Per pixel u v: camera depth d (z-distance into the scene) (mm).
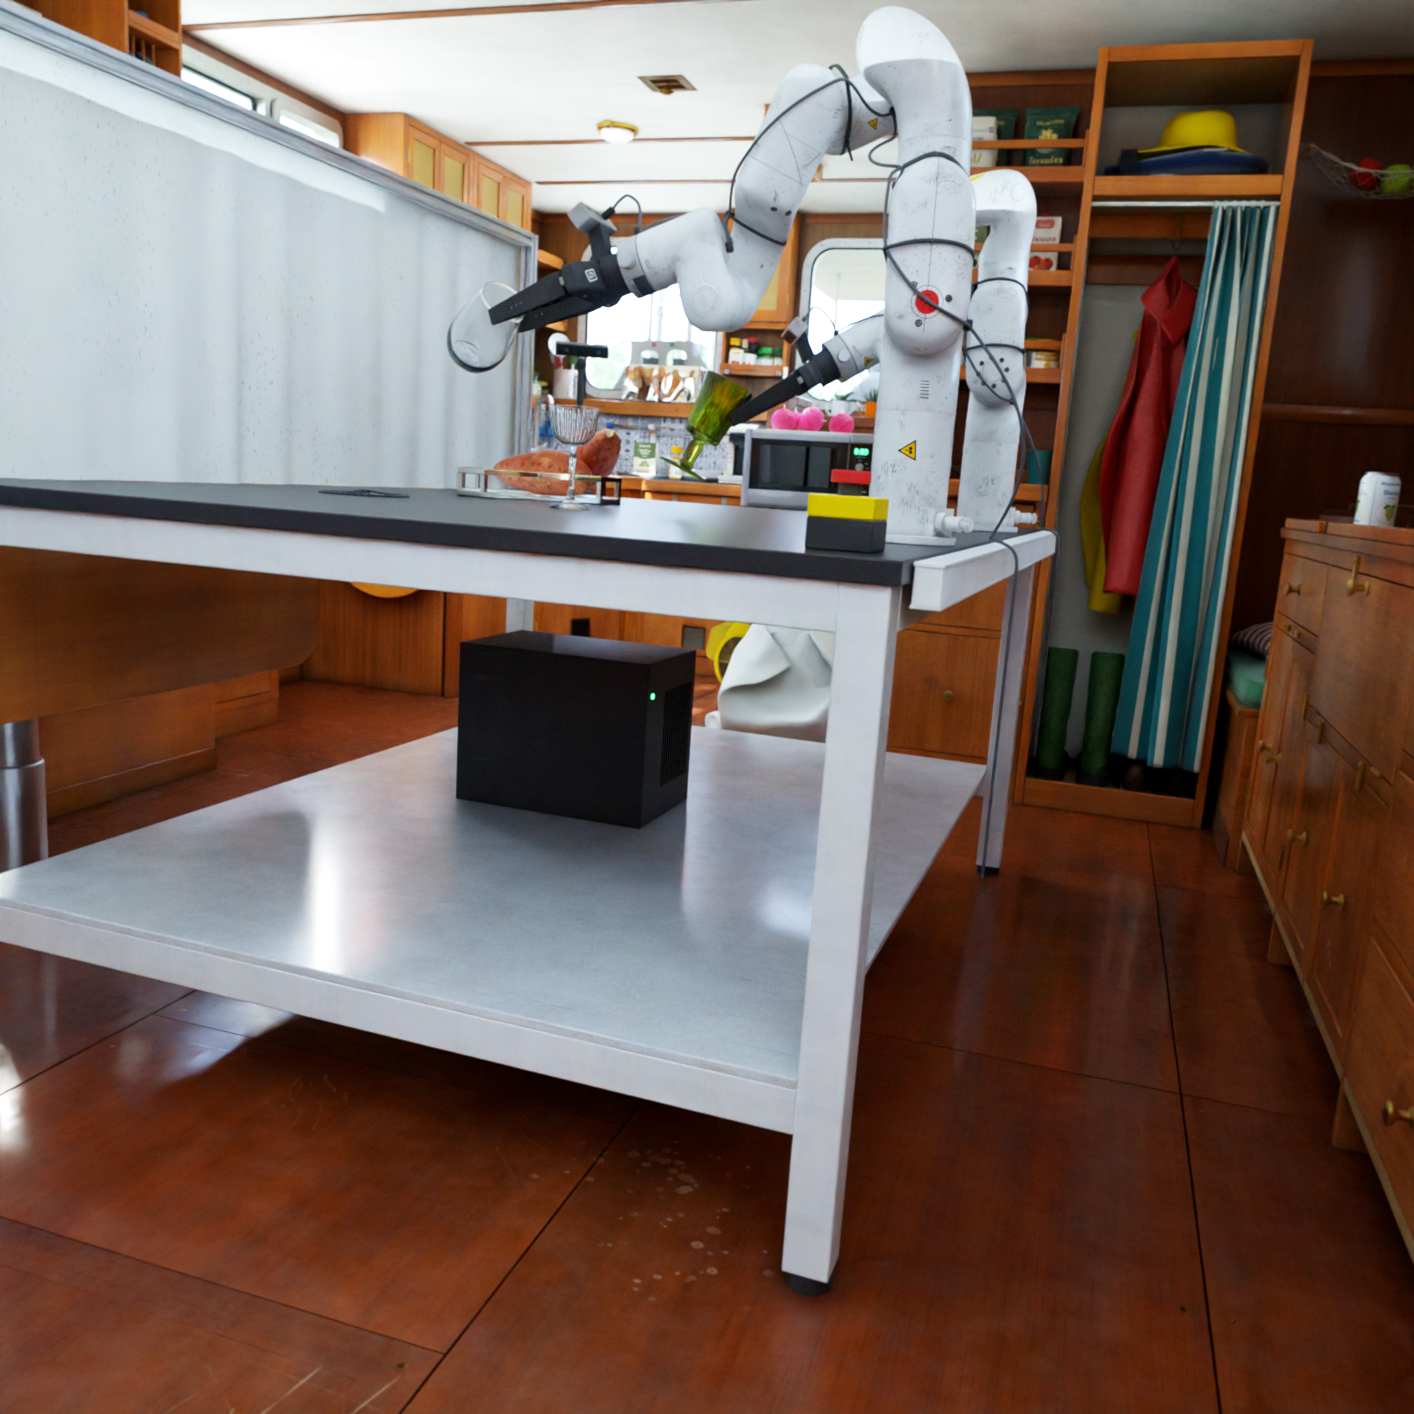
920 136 1378
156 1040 1711
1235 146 3085
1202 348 3021
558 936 1563
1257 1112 1711
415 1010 1376
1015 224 2051
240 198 2029
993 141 3349
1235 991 2137
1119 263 3438
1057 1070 1799
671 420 5583
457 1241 1314
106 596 1907
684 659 2157
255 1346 1141
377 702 4147
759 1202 1422
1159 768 3475
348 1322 1181
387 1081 1641
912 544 1437
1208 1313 1284
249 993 1455
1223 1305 1291
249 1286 1222
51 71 1657
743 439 4981
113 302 1815
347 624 4399
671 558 1177
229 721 3539
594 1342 1176
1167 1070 1821
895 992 2040
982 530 2142
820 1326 1219
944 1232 1387
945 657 3359
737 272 1612
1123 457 3283
